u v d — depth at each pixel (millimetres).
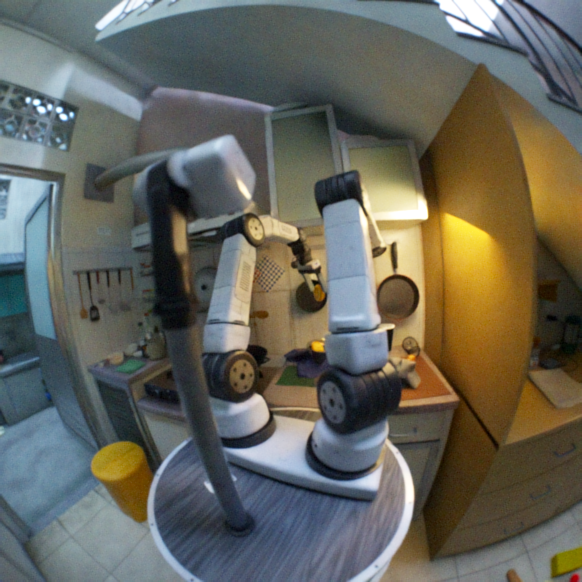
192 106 1386
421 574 439
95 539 526
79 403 1114
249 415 474
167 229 211
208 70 955
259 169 1338
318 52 573
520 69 237
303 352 1278
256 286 1431
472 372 630
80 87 830
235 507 265
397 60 450
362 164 884
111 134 1267
